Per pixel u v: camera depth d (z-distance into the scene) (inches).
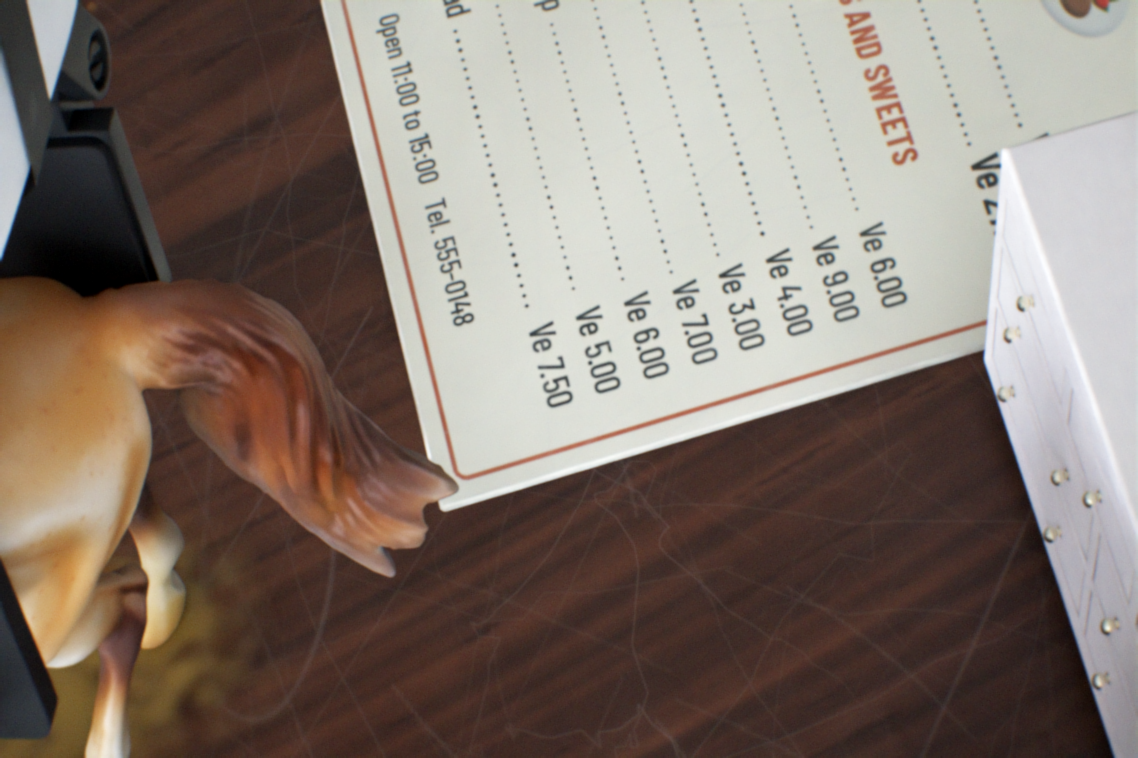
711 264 28.11
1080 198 24.95
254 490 27.39
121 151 22.89
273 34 29.64
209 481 27.46
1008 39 29.07
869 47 29.11
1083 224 24.84
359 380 27.85
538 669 26.46
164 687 26.54
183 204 28.81
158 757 26.27
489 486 27.20
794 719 26.12
